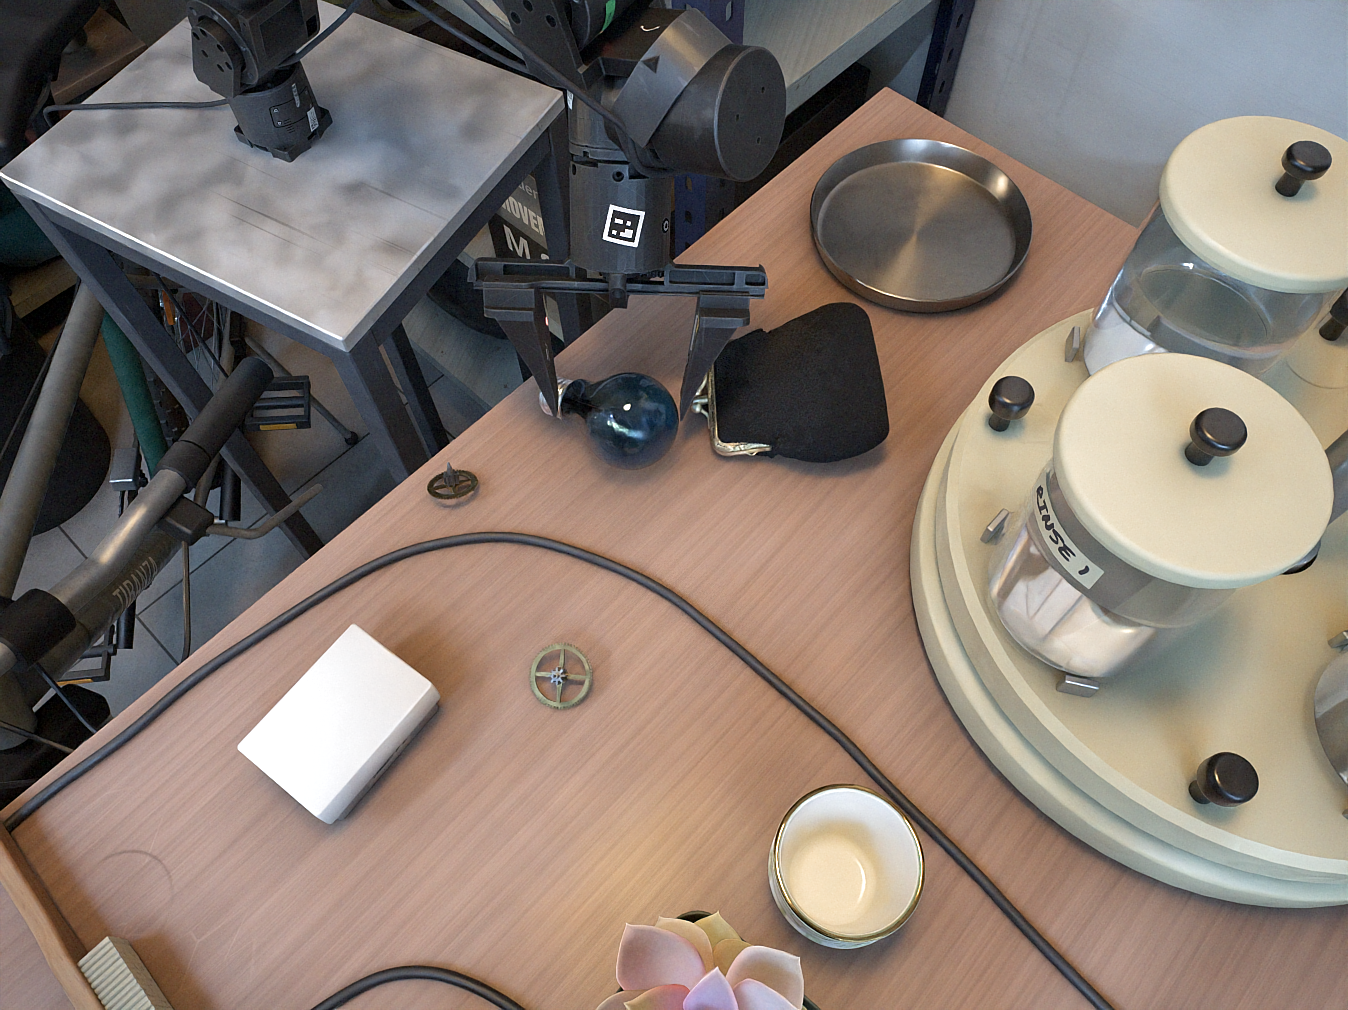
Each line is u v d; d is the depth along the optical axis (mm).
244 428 1843
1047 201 736
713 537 605
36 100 948
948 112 1083
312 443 1826
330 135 775
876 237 717
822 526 608
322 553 603
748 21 839
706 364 579
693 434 641
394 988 488
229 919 505
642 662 568
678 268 568
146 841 523
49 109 796
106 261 853
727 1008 386
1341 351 564
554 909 505
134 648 1638
